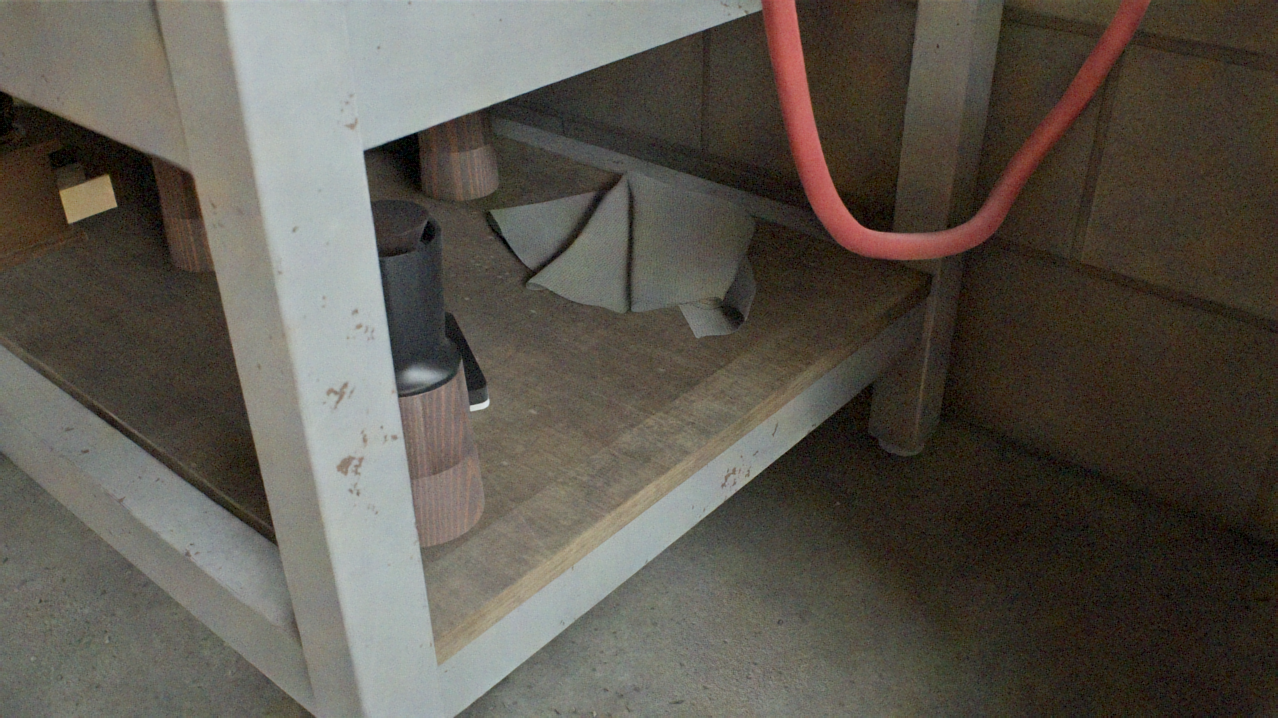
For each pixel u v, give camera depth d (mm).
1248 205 861
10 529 1005
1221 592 919
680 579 944
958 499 1027
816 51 1057
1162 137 883
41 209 1012
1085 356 1006
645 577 946
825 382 883
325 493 506
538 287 951
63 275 987
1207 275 905
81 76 500
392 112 524
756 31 1091
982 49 876
